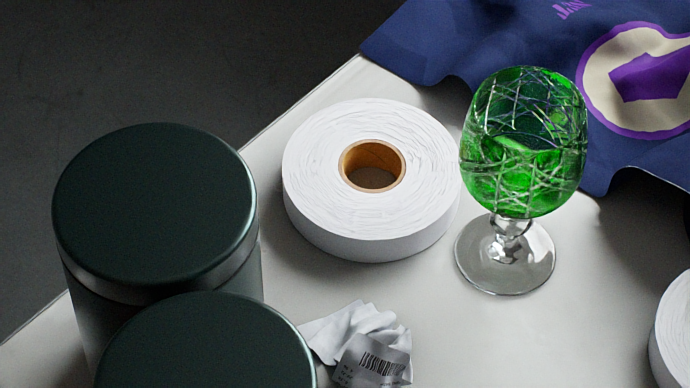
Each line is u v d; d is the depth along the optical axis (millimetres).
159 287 754
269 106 2026
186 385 717
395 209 956
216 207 781
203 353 728
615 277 959
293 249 969
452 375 913
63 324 932
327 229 946
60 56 2077
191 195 786
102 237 769
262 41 2099
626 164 969
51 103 2025
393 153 988
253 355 727
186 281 756
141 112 2017
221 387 716
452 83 1057
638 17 1075
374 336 916
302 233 973
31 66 2065
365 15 2131
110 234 770
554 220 986
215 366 723
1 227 1899
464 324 936
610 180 1005
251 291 817
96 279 760
